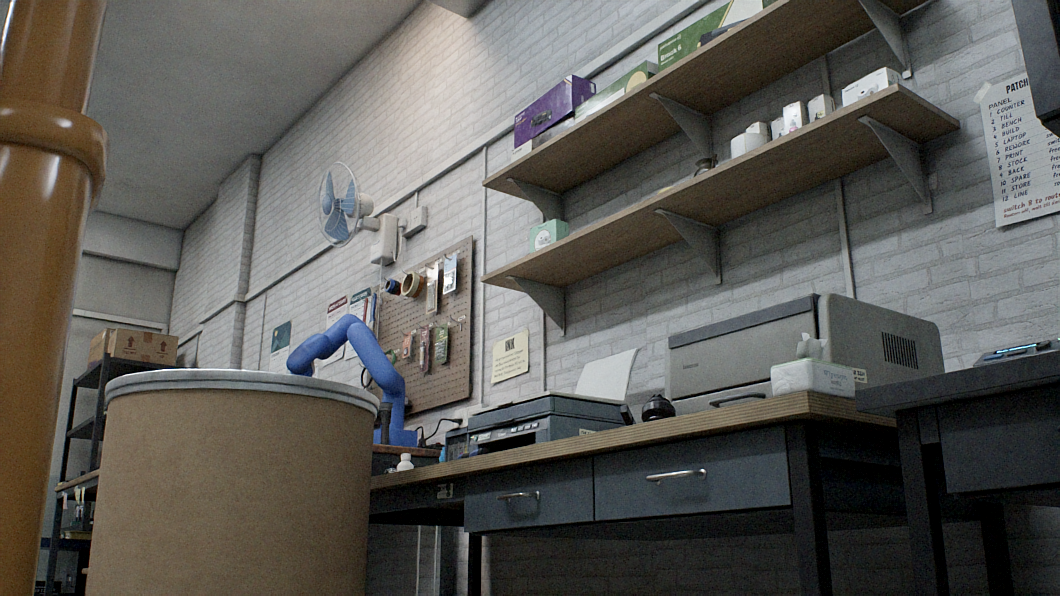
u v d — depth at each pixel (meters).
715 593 2.086
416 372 3.363
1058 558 1.510
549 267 2.571
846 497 1.310
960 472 1.104
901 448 1.173
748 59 2.129
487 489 1.813
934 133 1.818
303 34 4.221
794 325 1.422
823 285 2.008
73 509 5.688
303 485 1.704
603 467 1.549
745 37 2.043
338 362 3.984
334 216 3.678
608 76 2.791
